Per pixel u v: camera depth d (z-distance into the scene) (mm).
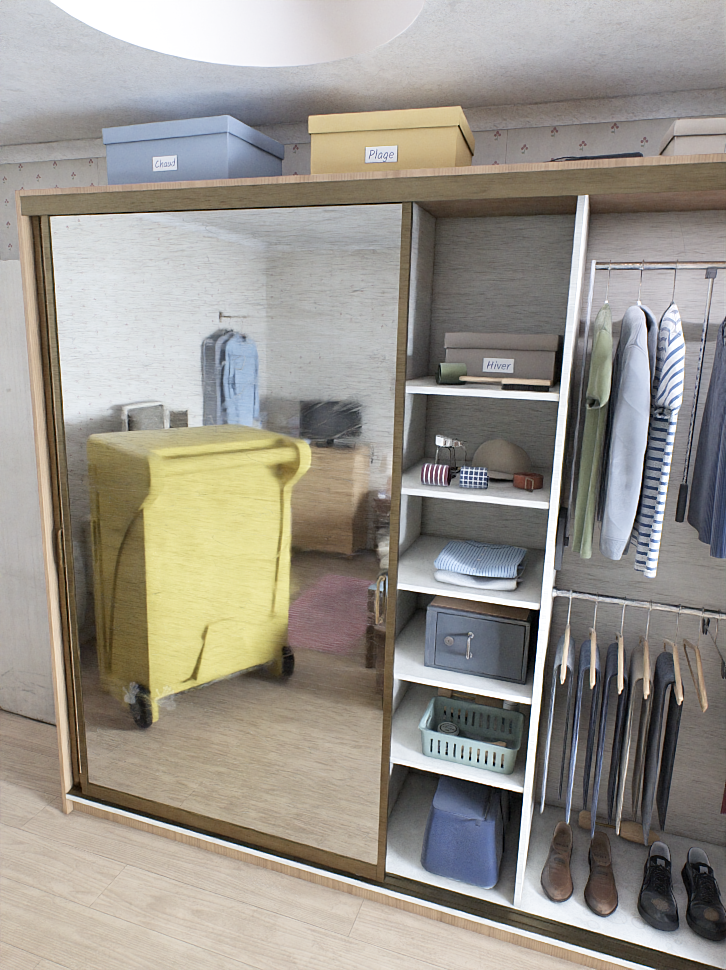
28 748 2942
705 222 2010
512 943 2056
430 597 2537
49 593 2358
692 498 2051
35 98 2149
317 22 623
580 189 1567
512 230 2190
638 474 1737
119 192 1962
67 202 2026
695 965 1899
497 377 2006
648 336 1754
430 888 2139
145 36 616
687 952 1944
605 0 1431
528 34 1602
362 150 1846
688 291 2060
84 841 2420
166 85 2003
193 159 2010
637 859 2288
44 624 3003
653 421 1796
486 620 2013
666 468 1741
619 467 1755
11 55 1810
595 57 1722
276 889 2234
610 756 2428
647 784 2083
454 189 1658
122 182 2119
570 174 1567
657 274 2078
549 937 1978
